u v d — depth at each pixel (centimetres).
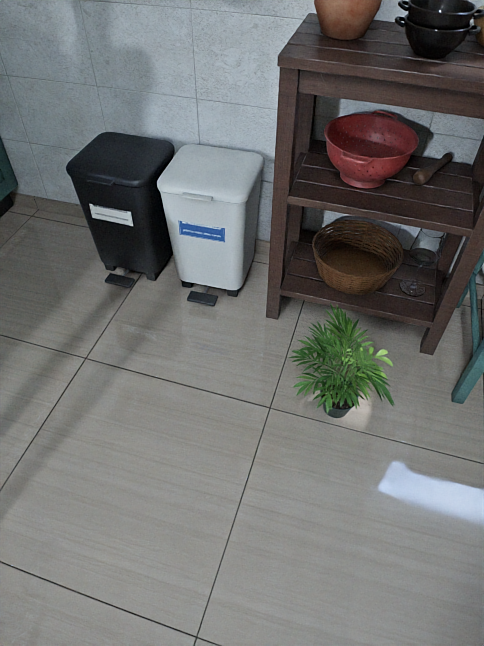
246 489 123.9
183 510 120.2
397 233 162.0
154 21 135.3
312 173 132.1
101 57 147.9
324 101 137.7
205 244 152.8
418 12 93.1
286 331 159.8
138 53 143.6
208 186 137.6
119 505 121.0
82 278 176.7
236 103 146.1
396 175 131.7
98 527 117.3
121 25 138.9
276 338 157.8
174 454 130.4
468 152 135.6
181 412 139.2
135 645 100.6
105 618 104.0
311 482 125.2
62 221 199.9
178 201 142.3
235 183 138.1
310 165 134.9
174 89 148.7
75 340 157.0
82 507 120.5
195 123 155.1
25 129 177.3
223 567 111.3
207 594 107.4
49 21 144.2
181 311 165.8
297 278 153.5
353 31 104.6
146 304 167.9
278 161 120.2
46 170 189.0
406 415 138.6
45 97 164.6
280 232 136.1
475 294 146.2
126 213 151.9
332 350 114.9
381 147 132.5
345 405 133.3
